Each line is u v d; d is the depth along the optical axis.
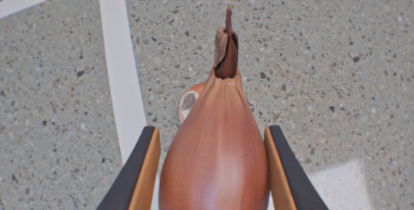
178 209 0.085
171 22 0.487
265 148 0.101
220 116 0.089
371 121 0.428
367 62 0.457
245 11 0.489
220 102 0.092
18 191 0.410
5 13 0.513
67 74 0.466
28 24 0.501
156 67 0.464
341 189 0.400
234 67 0.093
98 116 0.443
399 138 0.418
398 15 0.483
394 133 0.420
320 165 0.412
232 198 0.082
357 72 0.452
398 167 0.405
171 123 0.437
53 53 0.479
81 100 0.452
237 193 0.082
